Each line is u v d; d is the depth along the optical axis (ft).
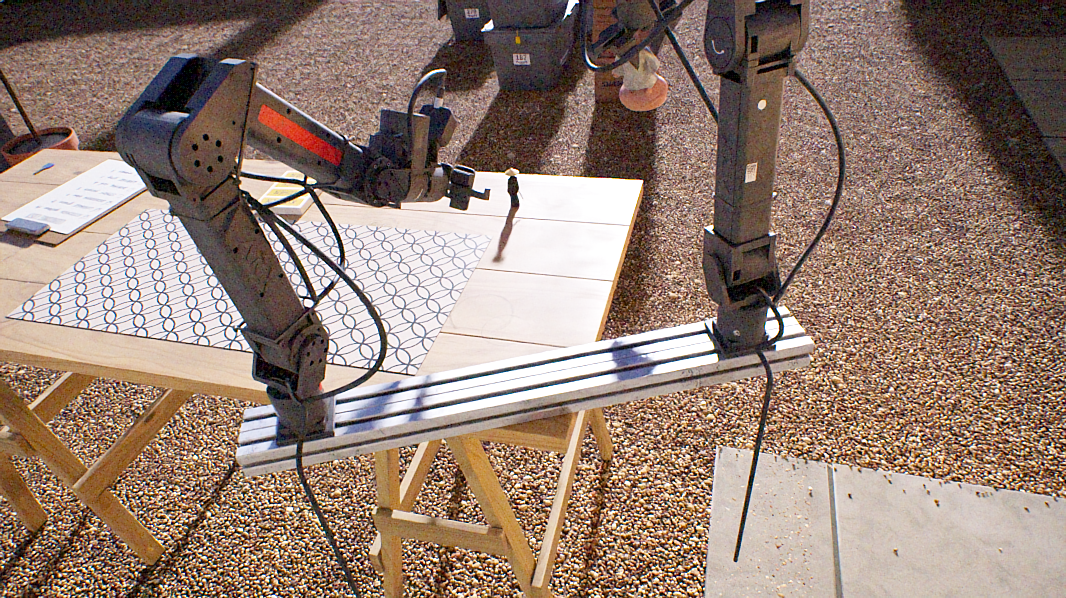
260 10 18.425
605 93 11.428
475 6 14.214
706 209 8.695
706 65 12.451
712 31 2.246
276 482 5.918
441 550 5.235
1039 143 9.192
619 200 4.160
